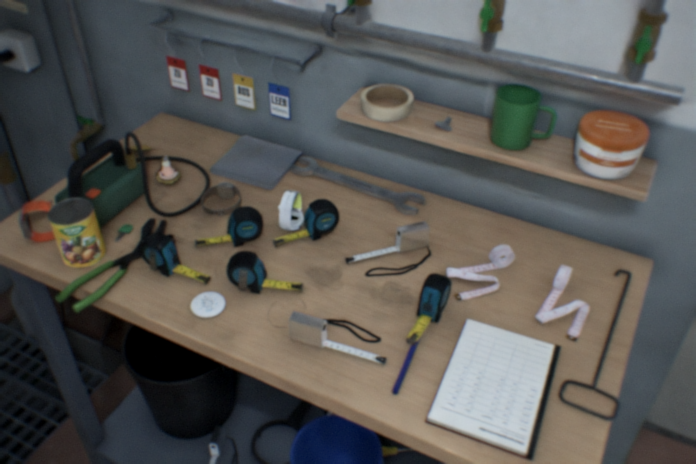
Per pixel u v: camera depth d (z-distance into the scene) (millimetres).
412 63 1273
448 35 1206
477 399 1004
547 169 1138
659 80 1082
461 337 1096
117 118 1780
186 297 1177
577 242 1292
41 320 1431
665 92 985
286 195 1284
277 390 1880
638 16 954
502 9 1033
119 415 1816
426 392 1025
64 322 2254
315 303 1167
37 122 1964
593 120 1111
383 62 1302
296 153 1498
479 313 1150
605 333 1116
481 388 1019
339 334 1113
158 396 1623
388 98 1314
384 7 1235
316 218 1261
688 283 1265
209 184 1419
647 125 1132
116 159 1348
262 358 1074
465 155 1336
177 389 1593
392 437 997
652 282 1300
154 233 1204
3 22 1772
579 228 1308
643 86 996
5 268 2406
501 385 1023
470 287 1198
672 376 2146
